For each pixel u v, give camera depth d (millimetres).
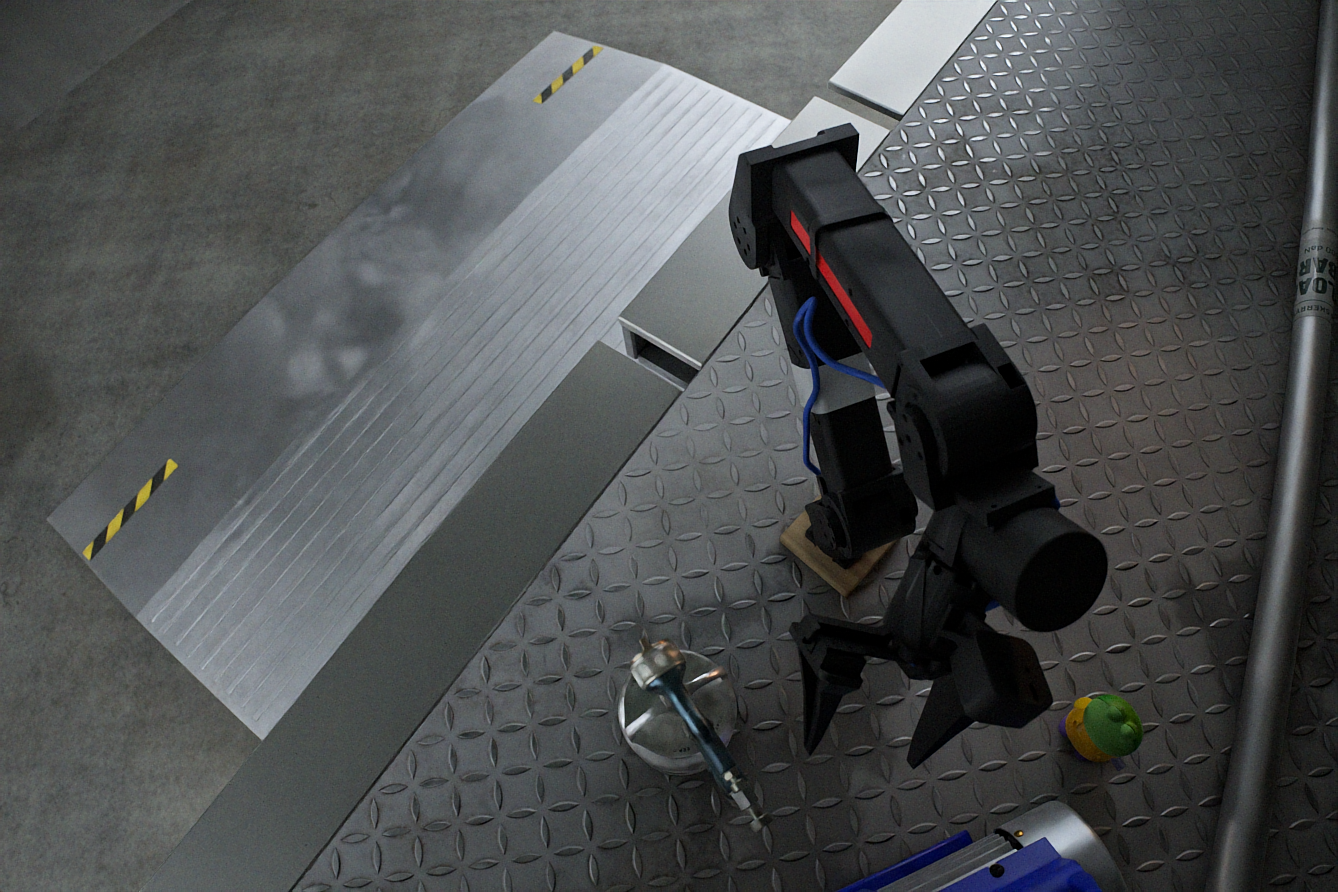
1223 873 688
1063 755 771
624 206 2252
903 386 498
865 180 1078
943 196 1065
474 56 2644
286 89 2612
